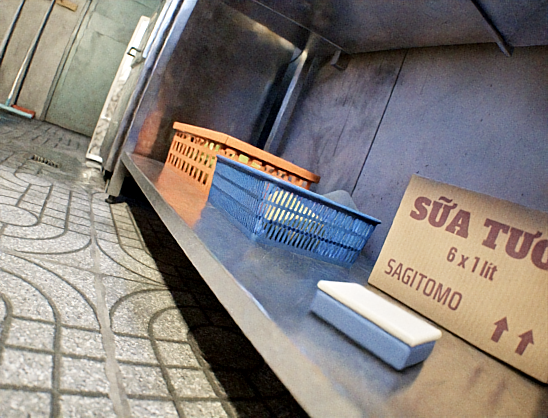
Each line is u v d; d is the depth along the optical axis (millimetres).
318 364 218
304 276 440
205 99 1339
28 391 300
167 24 1189
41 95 2771
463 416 207
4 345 341
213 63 1313
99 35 2894
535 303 358
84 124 3058
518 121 702
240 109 1419
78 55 2858
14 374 310
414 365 273
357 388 203
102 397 342
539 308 353
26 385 305
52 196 954
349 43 1158
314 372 214
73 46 2809
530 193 648
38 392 305
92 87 3000
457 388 252
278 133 1397
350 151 1141
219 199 692
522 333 360
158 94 1249
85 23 2799
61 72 2842
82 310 489
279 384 519
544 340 339
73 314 468
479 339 397
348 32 1079
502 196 698
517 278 381
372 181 1029
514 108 716
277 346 250
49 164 1437
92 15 2806
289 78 1606
